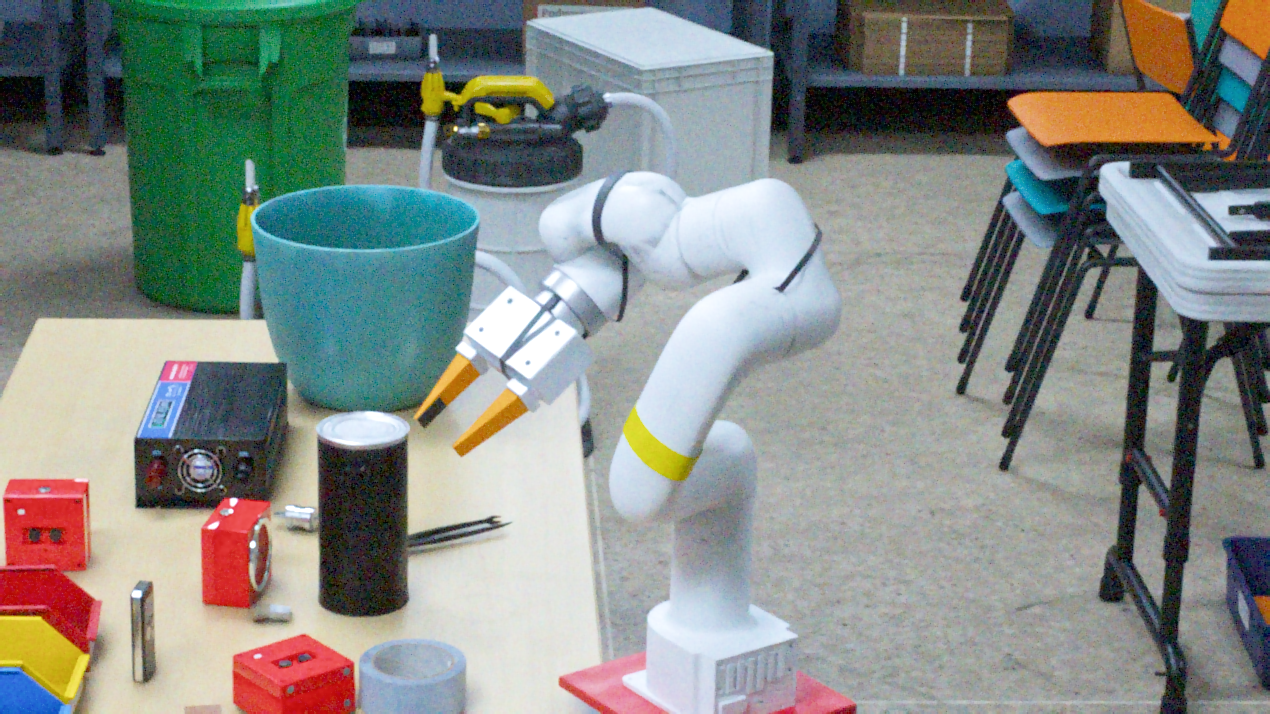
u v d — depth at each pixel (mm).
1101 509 5575
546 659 3059
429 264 3665
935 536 5424
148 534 3356
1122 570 5021
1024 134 5928
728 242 2714
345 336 3674
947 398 6158
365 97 8514
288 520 3367
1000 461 5754
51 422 3700
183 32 6318
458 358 2889
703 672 2827
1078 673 4865
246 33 6330
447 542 3356
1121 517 5035
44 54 7754
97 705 2928
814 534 5418
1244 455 5876
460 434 3695
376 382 3713
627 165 7287
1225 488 5697
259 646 3072
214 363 3672
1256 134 5634
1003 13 8007
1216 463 5828
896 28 7936
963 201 7635
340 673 2897
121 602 3171
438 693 2896
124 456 3592
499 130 5578
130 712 2914
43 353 3954
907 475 5721
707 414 2662
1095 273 7048
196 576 3244
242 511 3189
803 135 7930
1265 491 5687
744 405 6085
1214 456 5866
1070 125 5728
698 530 2827
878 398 6147
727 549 2832
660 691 2877
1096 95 5946
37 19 8398
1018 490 5659
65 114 8270
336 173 6628
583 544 3360
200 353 3971
